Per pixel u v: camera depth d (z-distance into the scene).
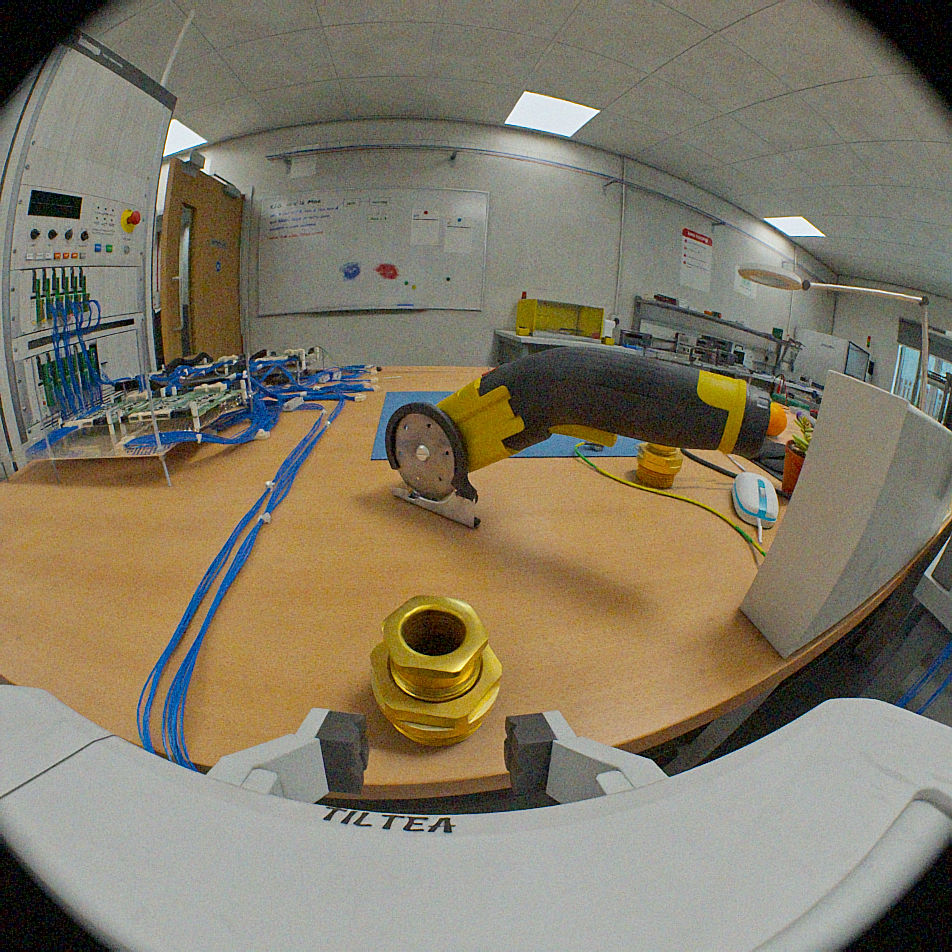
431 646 0.132
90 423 0.292
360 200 2.174
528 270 2.648
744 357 2.914
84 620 0.121
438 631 0.128
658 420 0.171
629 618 0.184
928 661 0.600
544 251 2.593
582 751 0.064
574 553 0.239
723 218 2.576
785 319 3.170
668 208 2.507
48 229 0.241
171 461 0.327
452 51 1.082
